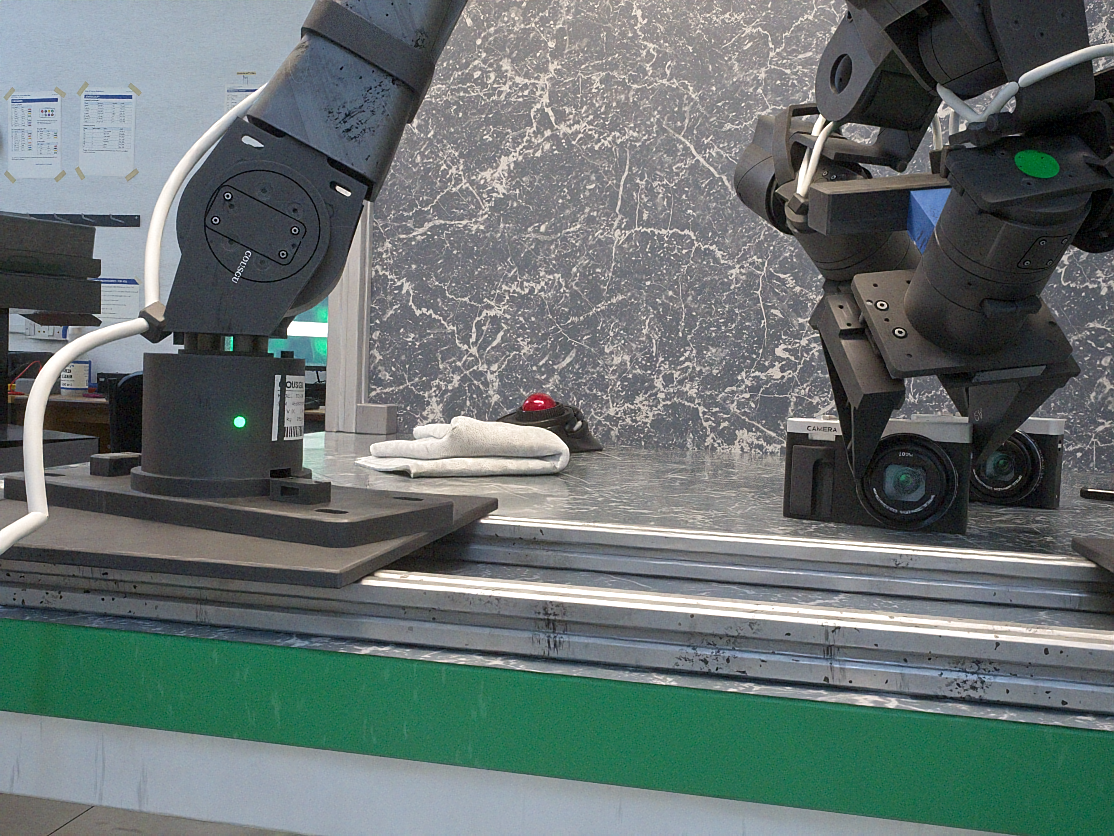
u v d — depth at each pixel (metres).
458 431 0.813
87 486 0.409
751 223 1.171
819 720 0.290
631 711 0.300
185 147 3.387
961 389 0.720
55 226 2.000
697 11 1.173
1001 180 0.469
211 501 0.381
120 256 3.452
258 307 0.388
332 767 0.331
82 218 3.470
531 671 0.307
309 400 2.790
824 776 0.290
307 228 0.390
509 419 1.076
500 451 0.828
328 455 0.948
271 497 0.390
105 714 0.336
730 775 0.295
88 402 2.769
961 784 0.283
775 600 0.415
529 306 1.228
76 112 3.461
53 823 1.900
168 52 3.383
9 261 1.936
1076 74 0.462
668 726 0.298
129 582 0.347
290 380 0.411
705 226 1.182
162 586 0.347
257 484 0.397
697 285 1.187
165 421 0.394
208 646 0.327
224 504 0.375
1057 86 0.460
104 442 3.148
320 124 0.394
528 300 1.228
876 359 0.564
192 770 0.342
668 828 0.310
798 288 1.164
